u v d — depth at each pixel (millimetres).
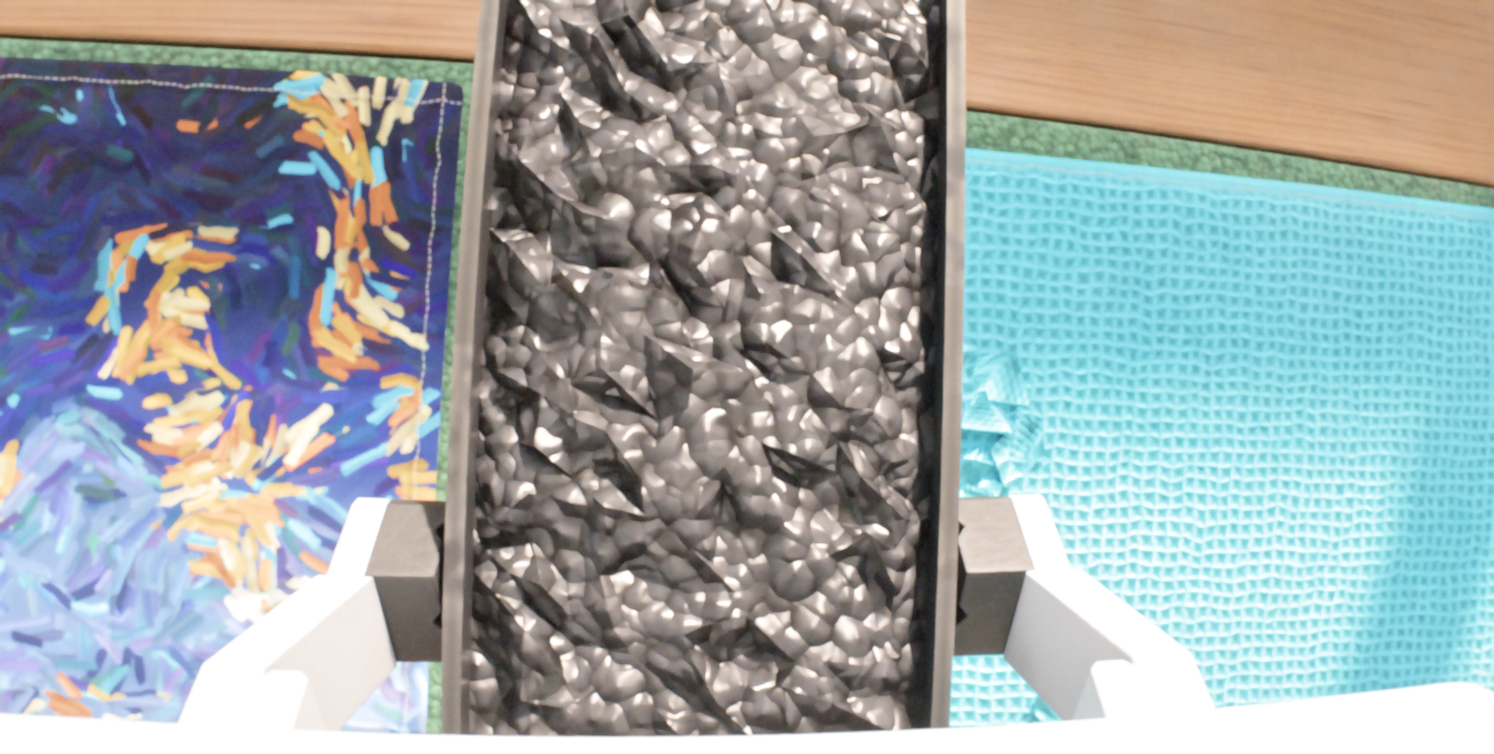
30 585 380
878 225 140
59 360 384
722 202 138
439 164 408
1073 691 136
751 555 136
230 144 396
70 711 381
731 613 134
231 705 112
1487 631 468
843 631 137
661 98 141
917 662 141
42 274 384
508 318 141
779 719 133
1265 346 453
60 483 383
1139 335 444
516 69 145
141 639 386
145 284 390
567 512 136
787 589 136
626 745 104
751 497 135
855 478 138
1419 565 463
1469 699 108
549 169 140
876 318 139
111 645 384
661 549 135
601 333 134
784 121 140
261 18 400
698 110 140
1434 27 476
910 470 142
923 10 149
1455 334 469
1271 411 453
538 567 136
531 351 138
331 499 399
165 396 390
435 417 405
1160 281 446
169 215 392
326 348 400
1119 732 106
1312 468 455
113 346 388
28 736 98
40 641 380
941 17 148
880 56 144
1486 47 480
